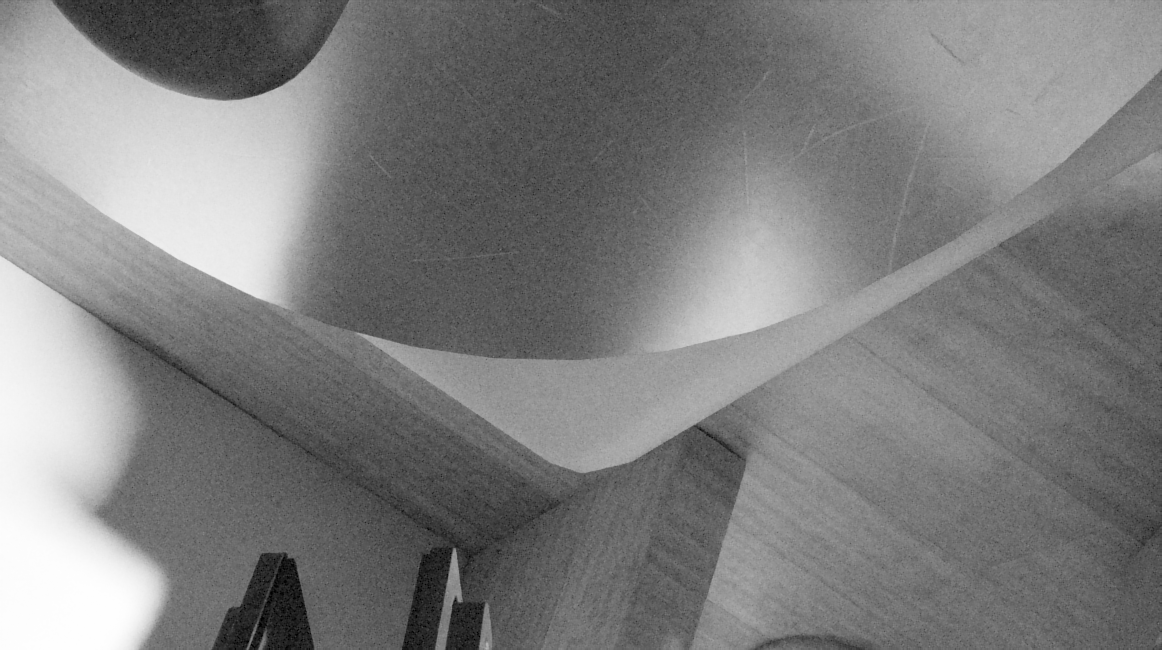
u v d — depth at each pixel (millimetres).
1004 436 327
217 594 427
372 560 457
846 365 325
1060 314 290
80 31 97
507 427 193
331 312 162
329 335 396
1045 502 341
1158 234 266
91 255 409
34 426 416
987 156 111
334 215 144
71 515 413
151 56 96
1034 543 356
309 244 151
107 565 413
